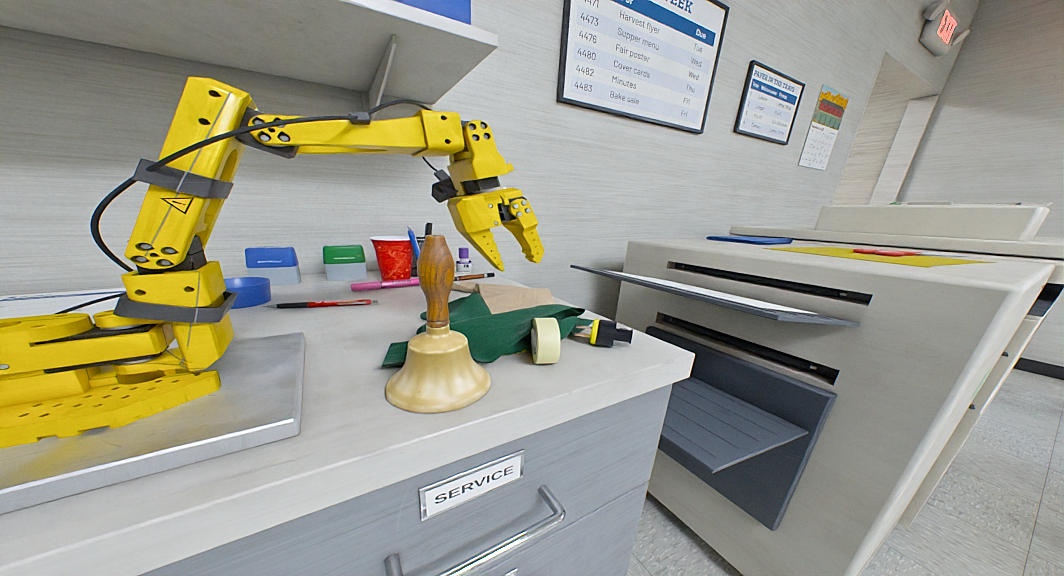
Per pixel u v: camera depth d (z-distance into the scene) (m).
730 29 1.030
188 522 0.155
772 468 0.638
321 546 0.206
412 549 0.245
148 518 0.149
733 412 0.594
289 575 0.201
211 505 0.158
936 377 0.459
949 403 0.453
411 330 0.385
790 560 0.653
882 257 0.652
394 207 0.716
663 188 1.109
